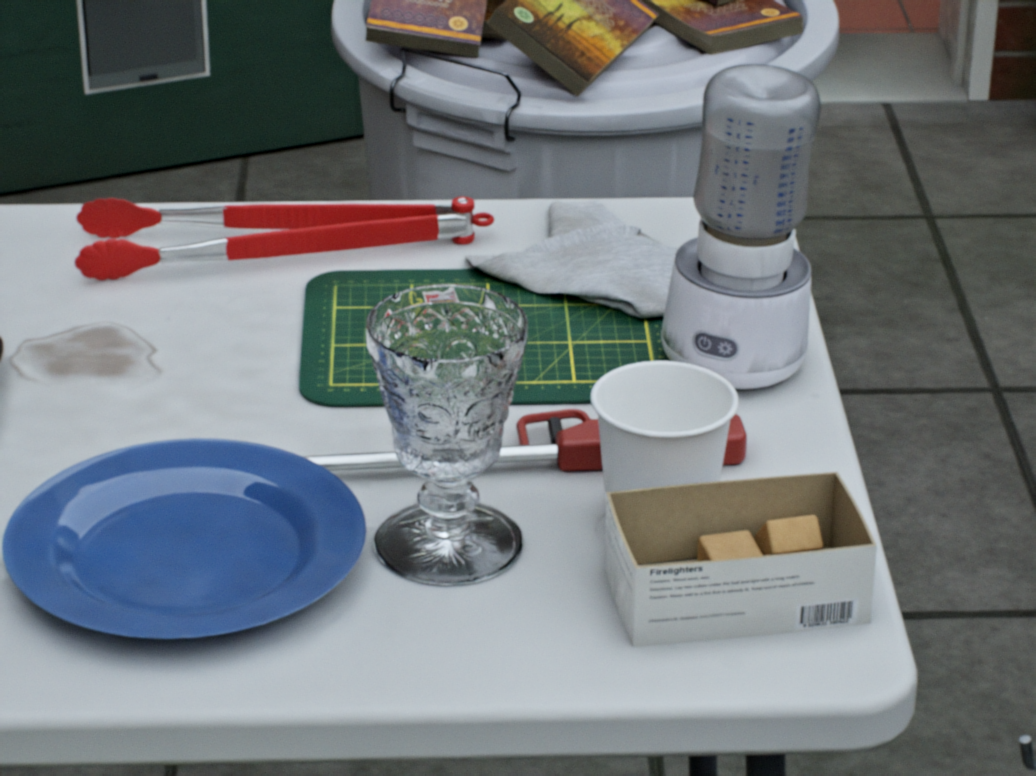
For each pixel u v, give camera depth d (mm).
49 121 3475
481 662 1394
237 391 1637
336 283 1754
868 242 3404
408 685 1376
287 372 1658
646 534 1462
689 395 1507
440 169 2521
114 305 1733
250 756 1367
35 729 1354
